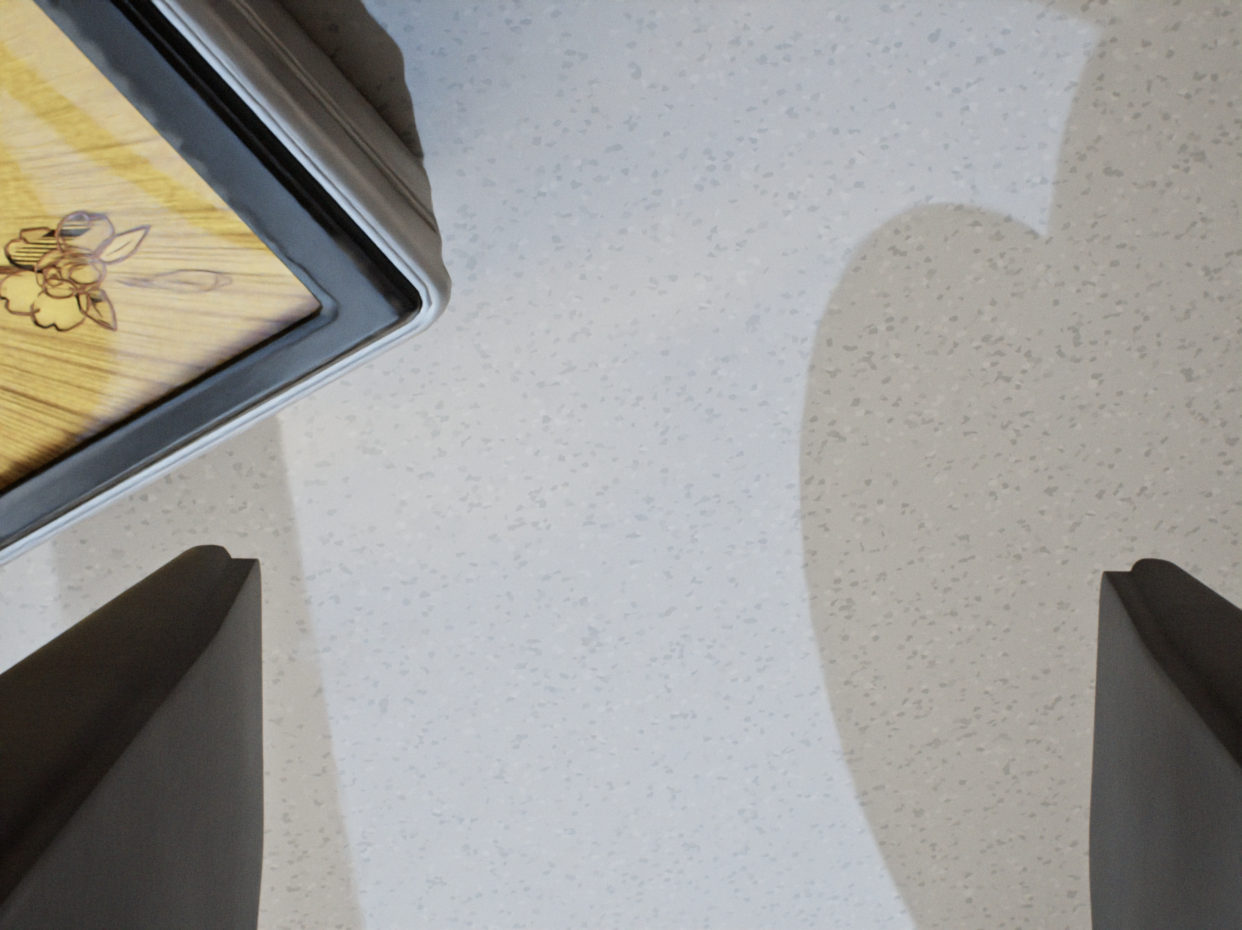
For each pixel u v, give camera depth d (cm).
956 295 23.9
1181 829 11.5
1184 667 11.8
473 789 26.6
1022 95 22.7
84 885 10.1
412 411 23.7
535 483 24.4
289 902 27.2
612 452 24.3
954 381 24.4
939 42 22.3
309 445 23.8
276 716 25.6
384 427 23.8
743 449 24.5
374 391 23.6
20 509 22.0
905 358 24.2
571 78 22.0
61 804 10.1
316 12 21.3
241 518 24.2
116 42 19.6
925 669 26.5
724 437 24.4
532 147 22.3
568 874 27.5
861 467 24.9
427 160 22.2
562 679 25.9
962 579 25.9
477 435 24.0
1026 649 26.6
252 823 13.3
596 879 27.6
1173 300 24.2
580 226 22.8
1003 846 28.2
